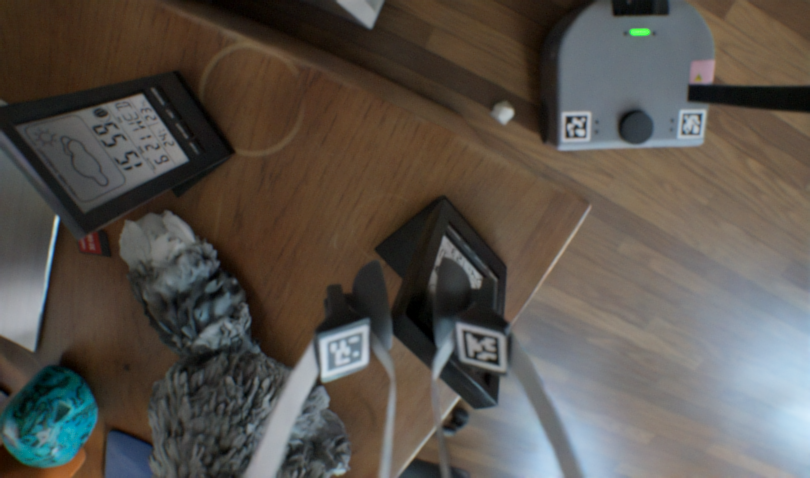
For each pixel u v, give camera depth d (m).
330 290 0.168
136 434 0.393
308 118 0.263
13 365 0.371
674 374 1.214
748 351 1.168
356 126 0.263
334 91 0.256
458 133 0.269
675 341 1.167
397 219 0.285
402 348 0.325
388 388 0.341
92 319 0.339
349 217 0.287
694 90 0.743
